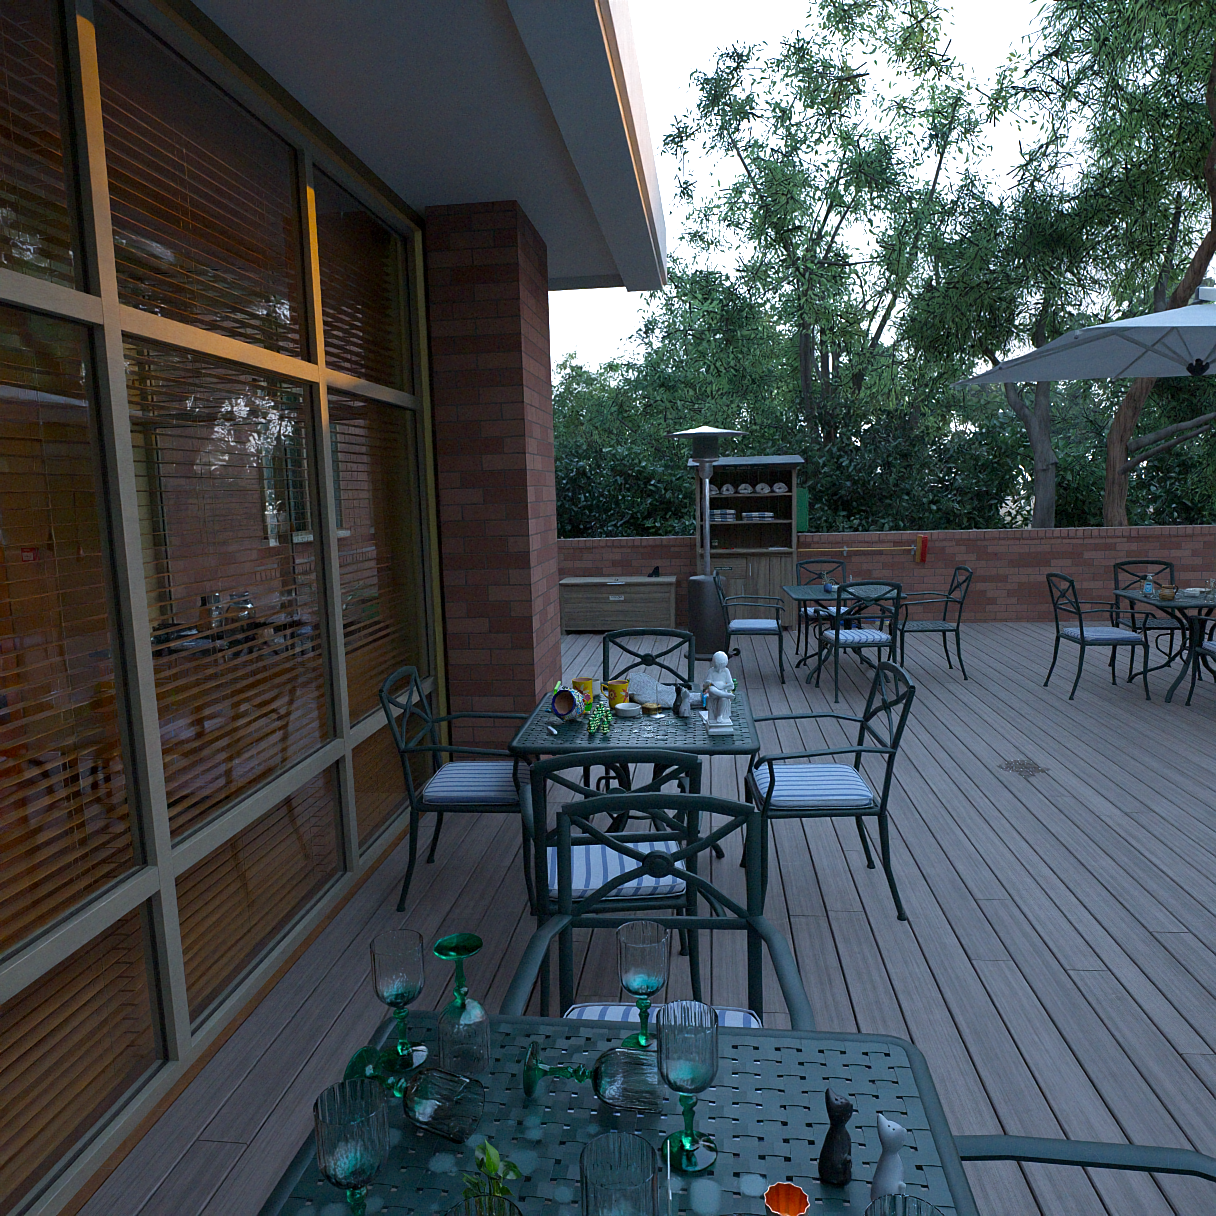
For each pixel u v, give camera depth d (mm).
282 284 3528
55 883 2234
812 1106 1275
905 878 3639
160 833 2425
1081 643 6445
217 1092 2430
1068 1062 2451
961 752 5313
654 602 9937
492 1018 1512
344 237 4092
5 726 2101
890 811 4390
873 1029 2633
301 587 7234
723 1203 1103
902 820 4268
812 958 3045
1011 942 3105
